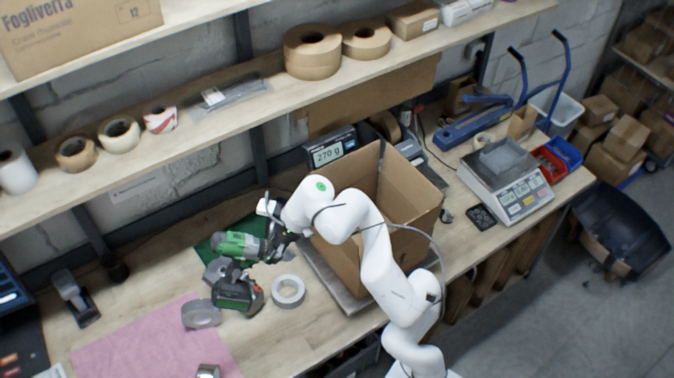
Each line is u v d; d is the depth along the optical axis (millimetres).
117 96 1478
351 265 1580
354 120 1800
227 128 1406
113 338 1639
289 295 1767
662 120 3179
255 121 1431
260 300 1680
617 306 2708
